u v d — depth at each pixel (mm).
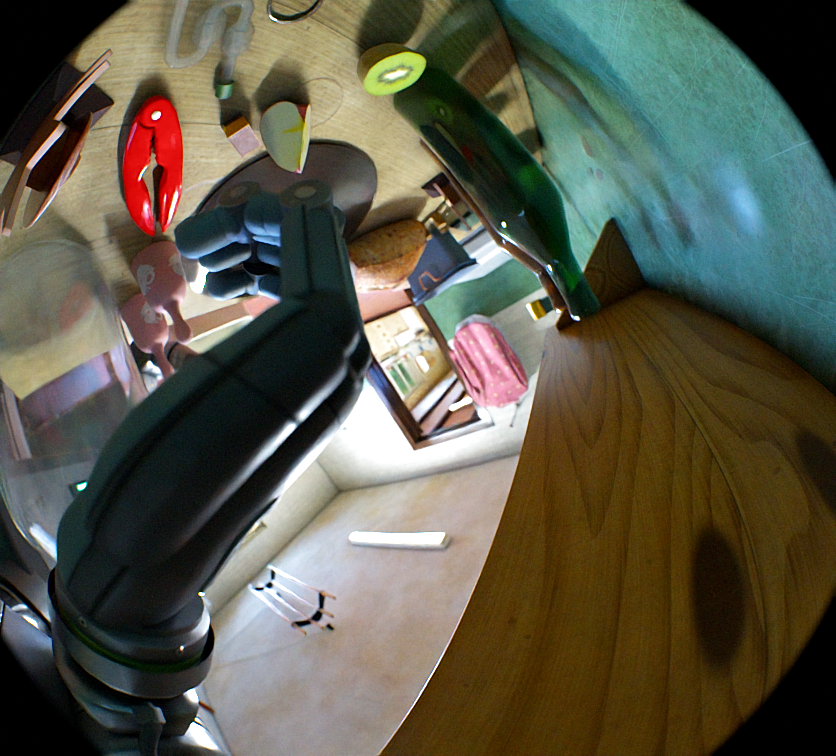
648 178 146
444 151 338
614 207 287
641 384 169
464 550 1751
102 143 57
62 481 221
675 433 109
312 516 3954
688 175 88
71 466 261
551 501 139
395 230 489
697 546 56
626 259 345
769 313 68
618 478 118
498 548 132
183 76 62
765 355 77
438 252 684
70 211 74
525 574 106
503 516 154
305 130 162
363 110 194
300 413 55
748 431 66
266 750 530
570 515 121
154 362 524
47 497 169
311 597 2049
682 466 91
